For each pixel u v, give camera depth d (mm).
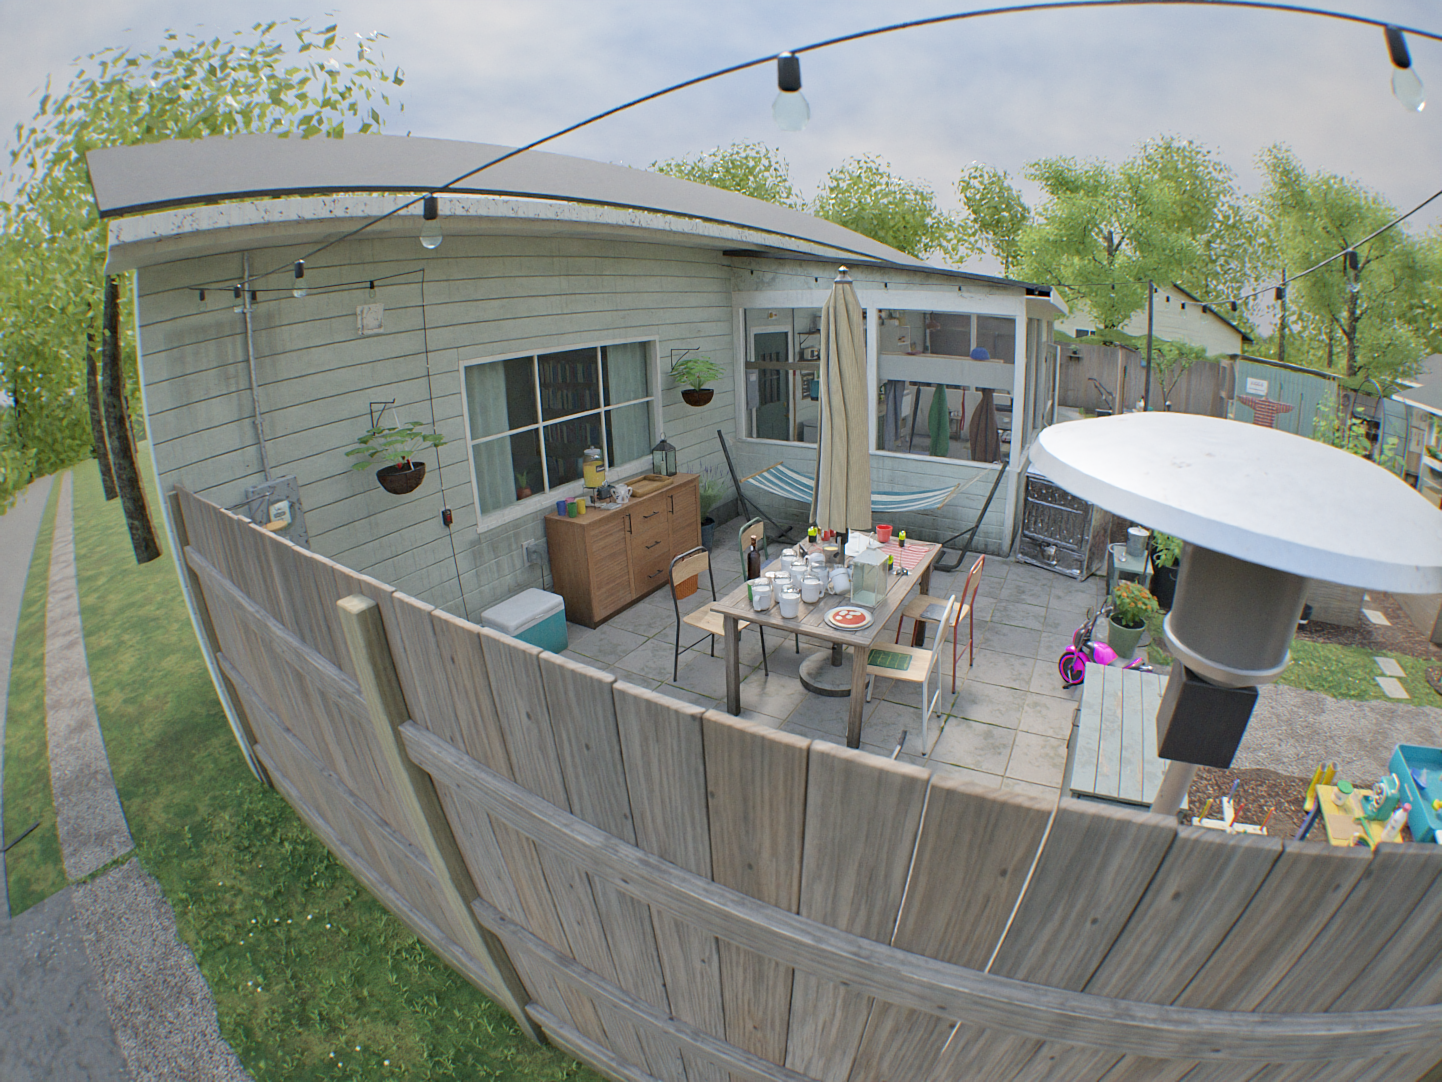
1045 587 5234
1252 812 2356
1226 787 2591
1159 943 508
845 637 3117
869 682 3983
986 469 5746
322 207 2349
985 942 636
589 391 6809
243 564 1736
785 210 13408
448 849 1340
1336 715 2847
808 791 701
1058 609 4829
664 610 5143
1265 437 658
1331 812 1635
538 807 1002
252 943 1841
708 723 747
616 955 1131
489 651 954
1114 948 542
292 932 1972
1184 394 13983
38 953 1125
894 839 658
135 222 1537
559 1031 1533
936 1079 777
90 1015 1033
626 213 4240
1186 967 492
